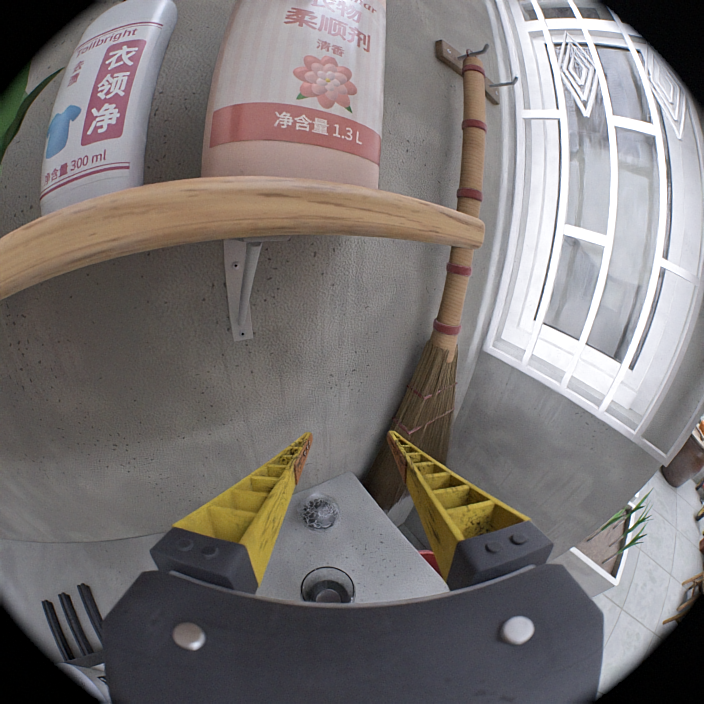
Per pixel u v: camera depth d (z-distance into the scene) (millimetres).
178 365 218
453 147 271
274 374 287
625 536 327
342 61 76
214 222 57
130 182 73
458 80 210
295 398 320
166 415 229
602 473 297
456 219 105
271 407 305
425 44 157
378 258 295
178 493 276
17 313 86
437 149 260
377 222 84
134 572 191
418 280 348
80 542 179
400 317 361
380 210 83
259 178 59
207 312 215
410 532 980
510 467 524
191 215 52
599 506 287
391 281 322
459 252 299
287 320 267
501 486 550
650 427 207
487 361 558
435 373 375
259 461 335
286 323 268
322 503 364
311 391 330
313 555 307
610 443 288
